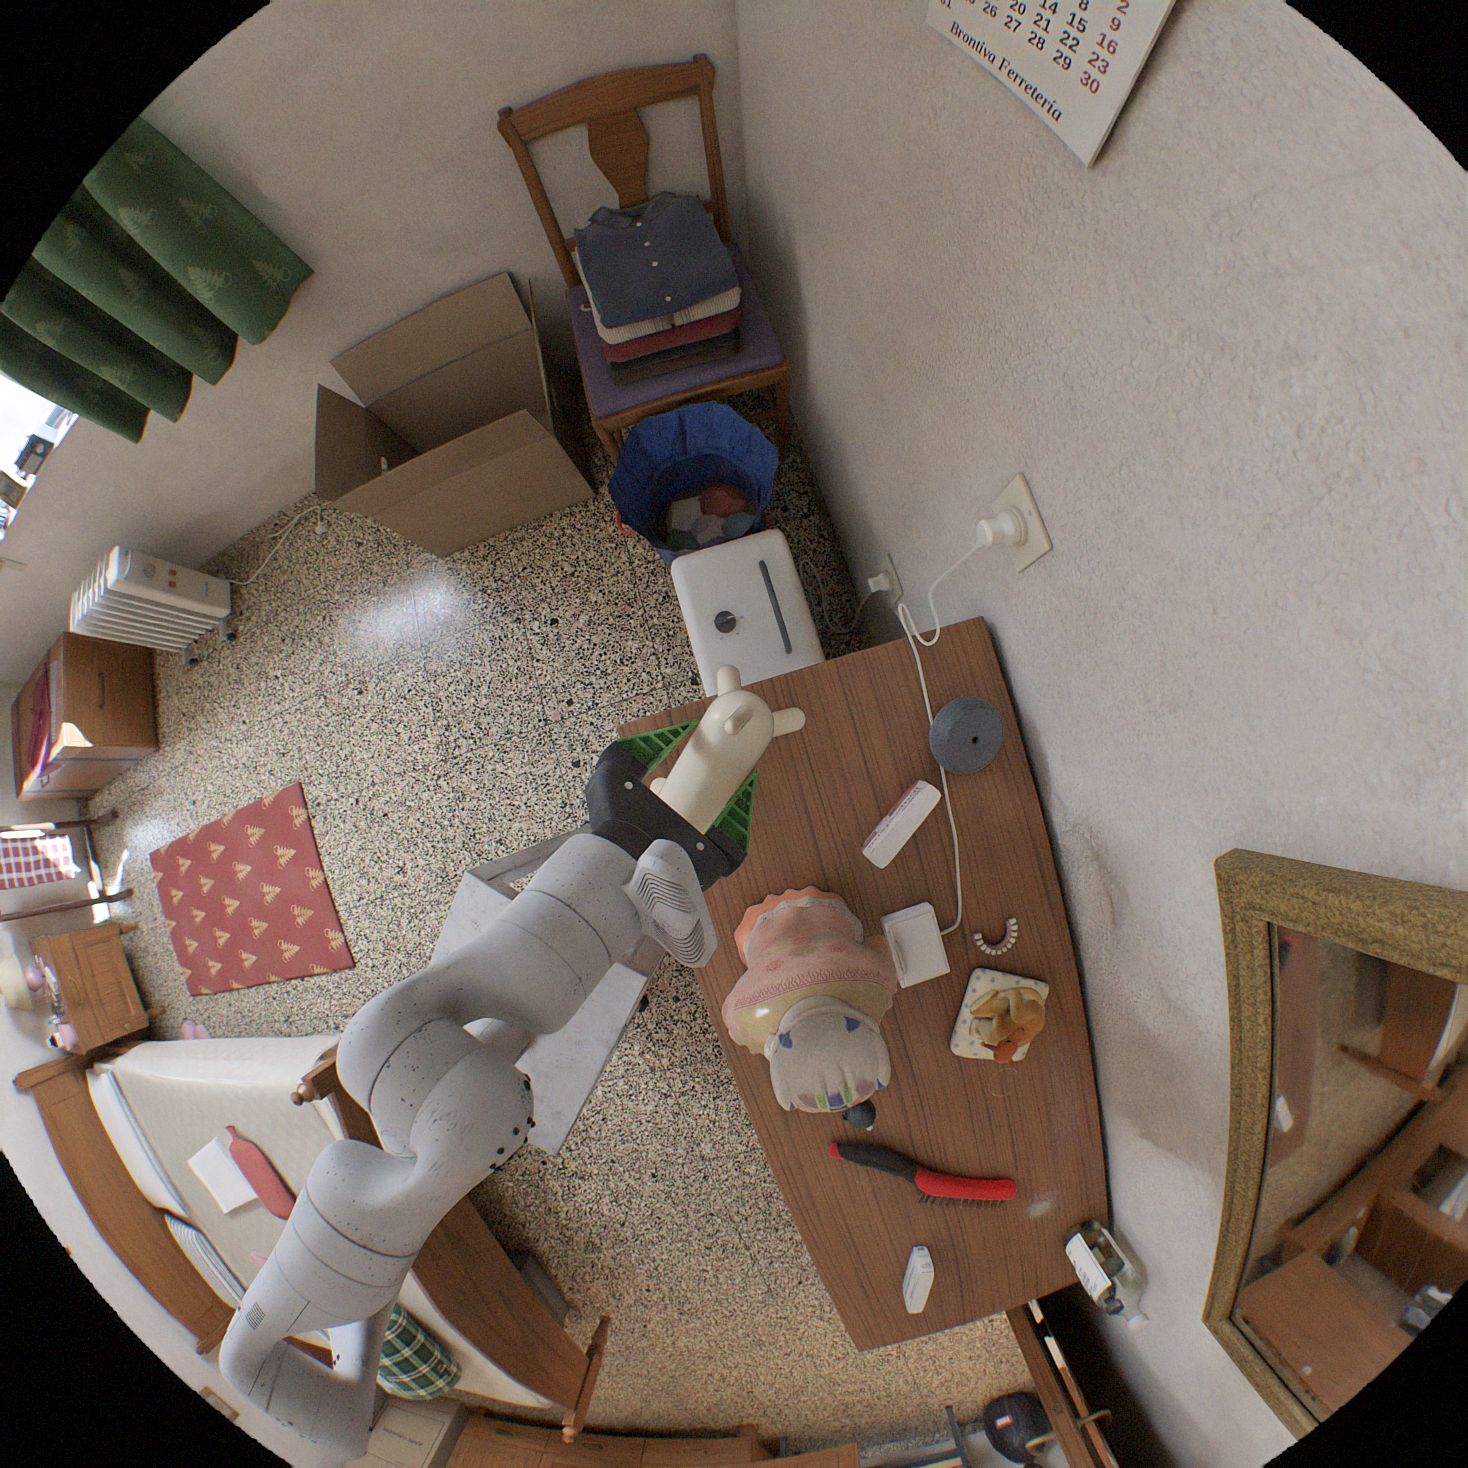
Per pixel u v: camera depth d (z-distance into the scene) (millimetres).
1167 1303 443
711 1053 1442
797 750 677
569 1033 780
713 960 666
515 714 1481
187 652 1431
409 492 1122
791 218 811
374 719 1480
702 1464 1084
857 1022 361
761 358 1051
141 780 1471
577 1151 1426
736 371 1060
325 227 653
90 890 1359
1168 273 230
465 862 1464
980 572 677
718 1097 1436
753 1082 659
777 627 1015
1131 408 322
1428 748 169
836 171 565
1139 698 433
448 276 954
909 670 681
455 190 736
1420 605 159
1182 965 438
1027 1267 641
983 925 668
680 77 626
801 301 970
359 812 1469
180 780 1472
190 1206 922
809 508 1503
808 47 420
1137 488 351
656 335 915
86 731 1094
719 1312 1393
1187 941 426
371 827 1467
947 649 682
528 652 1487
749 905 669
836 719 678
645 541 1500
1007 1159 652
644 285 827
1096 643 475
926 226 453
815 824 673
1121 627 430
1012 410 472
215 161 317
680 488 1372
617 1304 1393
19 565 684
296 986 1443
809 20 371
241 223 478
